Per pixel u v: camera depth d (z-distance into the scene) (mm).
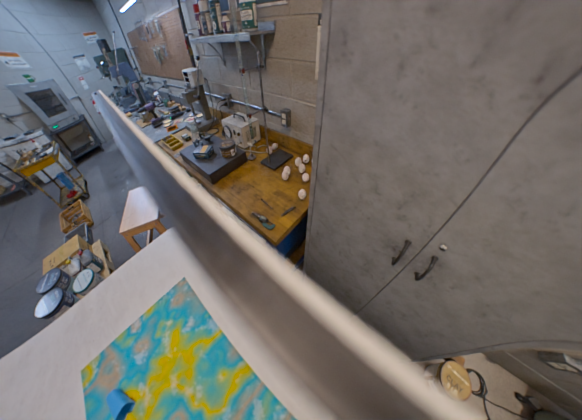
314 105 1040
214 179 1116
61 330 686
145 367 623
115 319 738
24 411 522
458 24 232
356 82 406
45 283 1198
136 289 836
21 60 2354
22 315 1370
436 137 355
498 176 304
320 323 80
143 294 820
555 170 238
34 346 642
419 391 60
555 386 855
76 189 2462
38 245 1920
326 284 1188
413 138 390
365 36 336
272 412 547
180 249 984
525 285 354
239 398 574
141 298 807
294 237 1285
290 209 964
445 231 451
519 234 319
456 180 369
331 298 1268
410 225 521
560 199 250
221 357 660
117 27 2437
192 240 111
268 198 1032
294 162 1245
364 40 342
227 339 702
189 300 805
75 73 2843
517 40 202
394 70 339
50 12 2363
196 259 103
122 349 658
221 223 119
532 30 192
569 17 178
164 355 657
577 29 179
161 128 1780
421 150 392
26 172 1768
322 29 381
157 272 896
